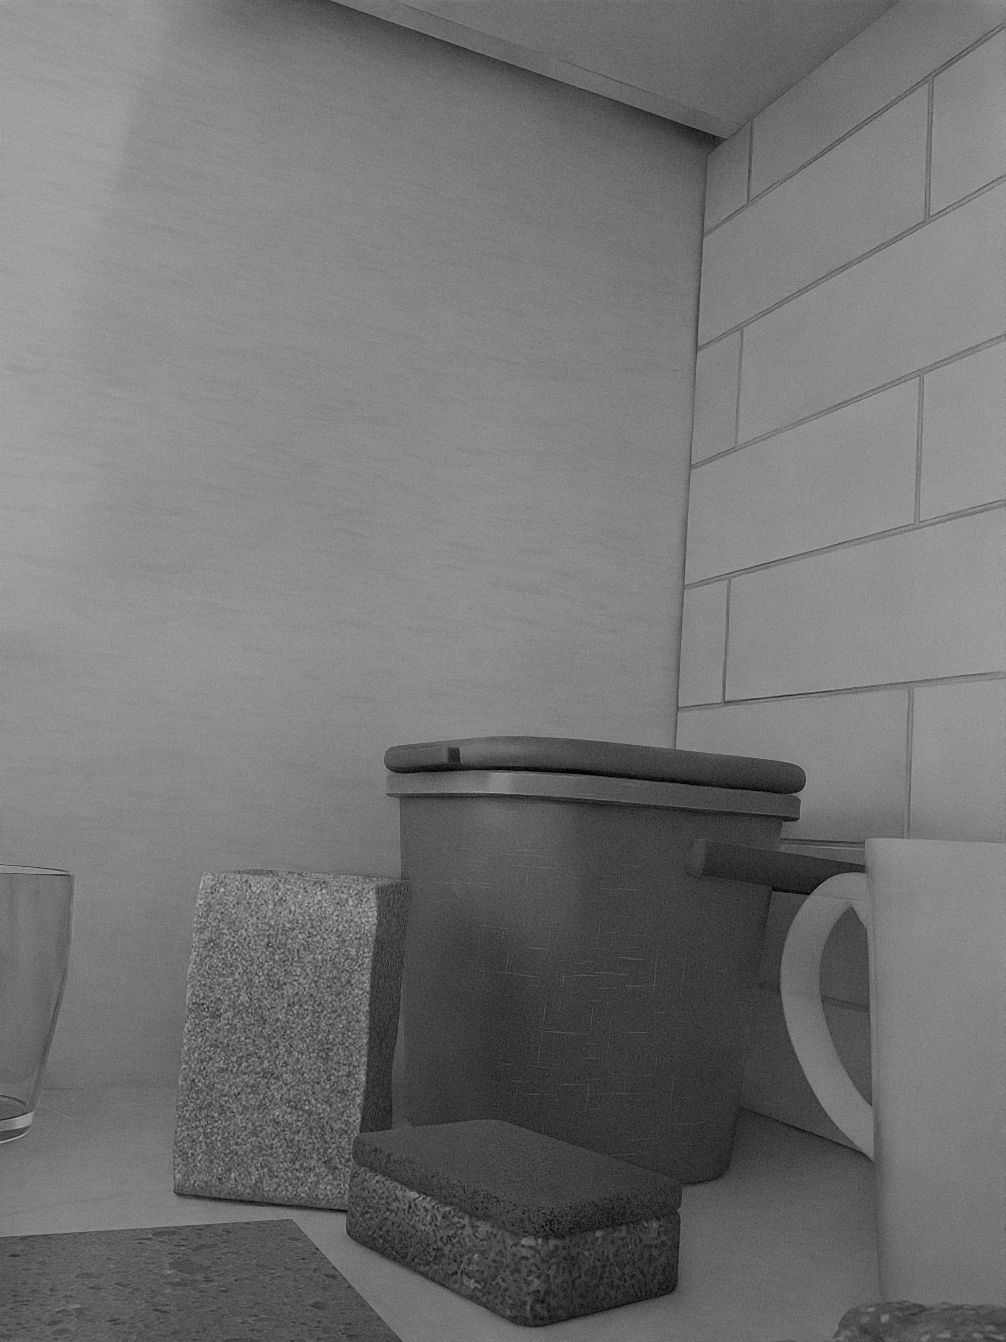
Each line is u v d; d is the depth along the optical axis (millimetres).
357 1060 442
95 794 622
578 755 480
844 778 621
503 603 724
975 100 591
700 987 507
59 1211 419
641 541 766
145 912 627
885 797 593
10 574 613
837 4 656
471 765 511
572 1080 485
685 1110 504
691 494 777
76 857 616
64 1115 549
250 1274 366
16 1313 326
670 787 494
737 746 704
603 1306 362
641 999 496
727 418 751
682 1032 503
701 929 507
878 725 603
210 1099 444
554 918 486
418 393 711
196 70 671
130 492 640
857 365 647
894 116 643
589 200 769
